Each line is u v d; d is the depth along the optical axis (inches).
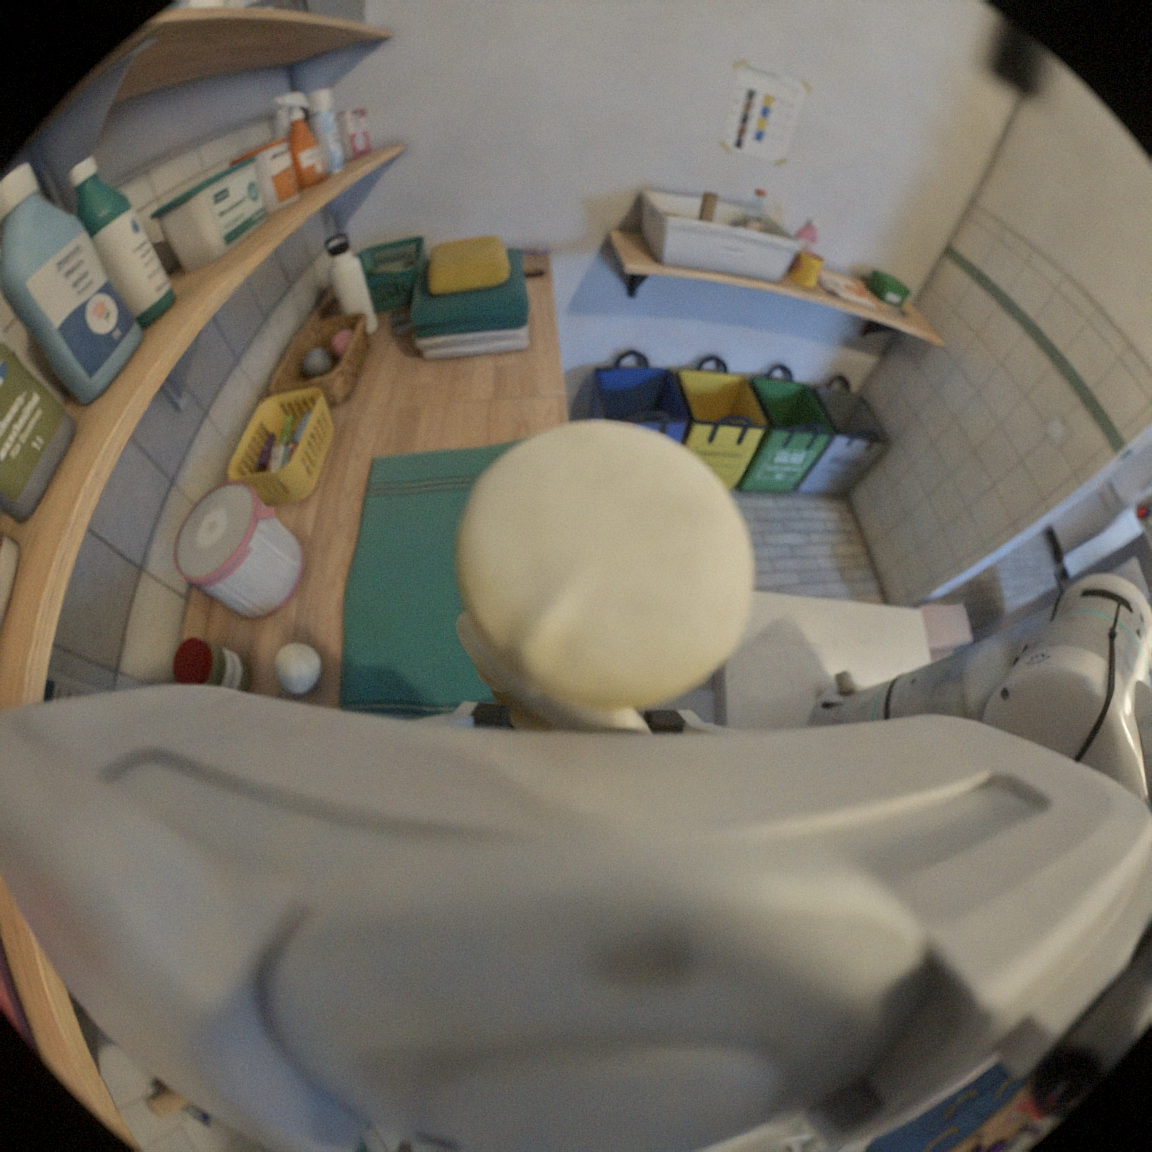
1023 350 27.67
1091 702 4.25
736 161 29.50
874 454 60.38
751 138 26.36
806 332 52.79
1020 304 25.27
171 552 17.86
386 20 10.74
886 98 16.23
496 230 37.75
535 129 26.37
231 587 17.38
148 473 15.37
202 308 9.74
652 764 2.52
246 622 20.77
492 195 33.38
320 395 23.53
